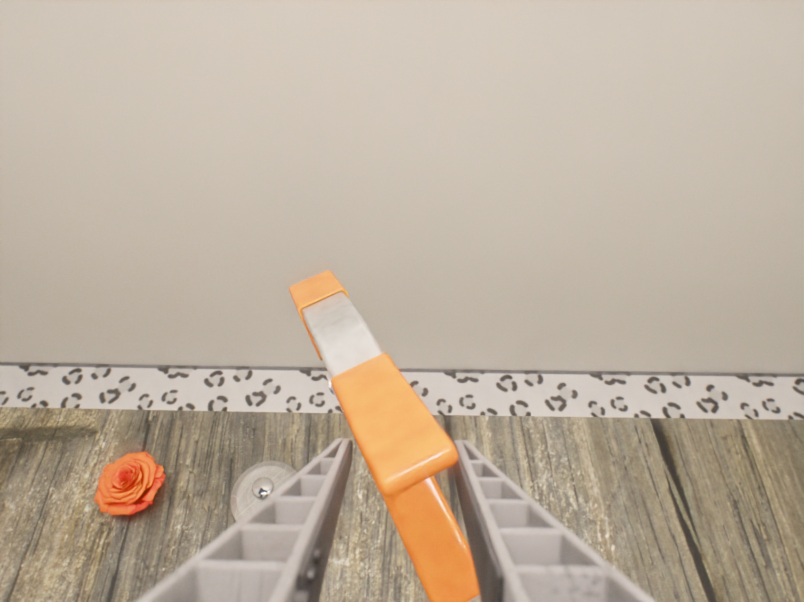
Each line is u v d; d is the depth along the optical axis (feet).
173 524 1.681
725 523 1.663
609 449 1.817
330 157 1.322
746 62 1.118
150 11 1.069
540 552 0.343
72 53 1.137
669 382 1.974
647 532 1.650
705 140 1.260
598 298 1.695
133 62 1.150
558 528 0.348
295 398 1.952
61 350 1.988
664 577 1.572
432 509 0.775
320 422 1.890
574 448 1.820
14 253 1.603
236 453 1.823
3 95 1.214
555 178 1.353
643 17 1.056
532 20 1.066
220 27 1.091
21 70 1.168
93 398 1.960
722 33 1.075
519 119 1.232
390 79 1.167
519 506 0.394
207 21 1.082
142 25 1.091
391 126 1.253
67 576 1.590
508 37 1.093
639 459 1.794
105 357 2.015
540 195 1.395
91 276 1.673
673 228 1.468
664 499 1.711
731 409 1.904
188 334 1.892
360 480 1.762
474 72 1.150
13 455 1.825
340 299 0.816
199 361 2.020
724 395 1.938
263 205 1.442
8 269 1.657
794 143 1.259
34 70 1.168
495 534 0.338
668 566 1.590
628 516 1.680
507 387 1.970
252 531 0.344
